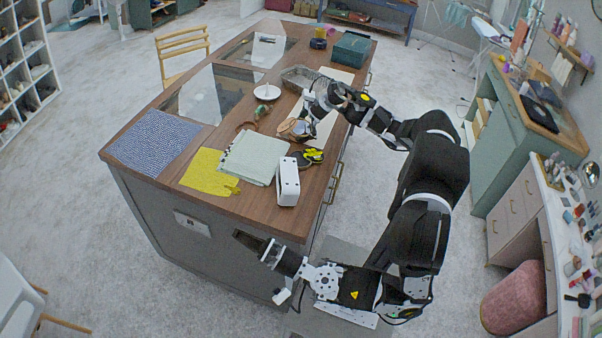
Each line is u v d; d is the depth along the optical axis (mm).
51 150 2036
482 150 2004
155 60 3215
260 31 1689
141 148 922
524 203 1335
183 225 1000
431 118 629
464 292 1531
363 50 1385
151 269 1496
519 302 1074
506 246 1416
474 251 1746
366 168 2216
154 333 1236
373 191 2064
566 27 1368
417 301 531
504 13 3023
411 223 432
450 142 535
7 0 1388
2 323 492
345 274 573
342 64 1441
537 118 1324
